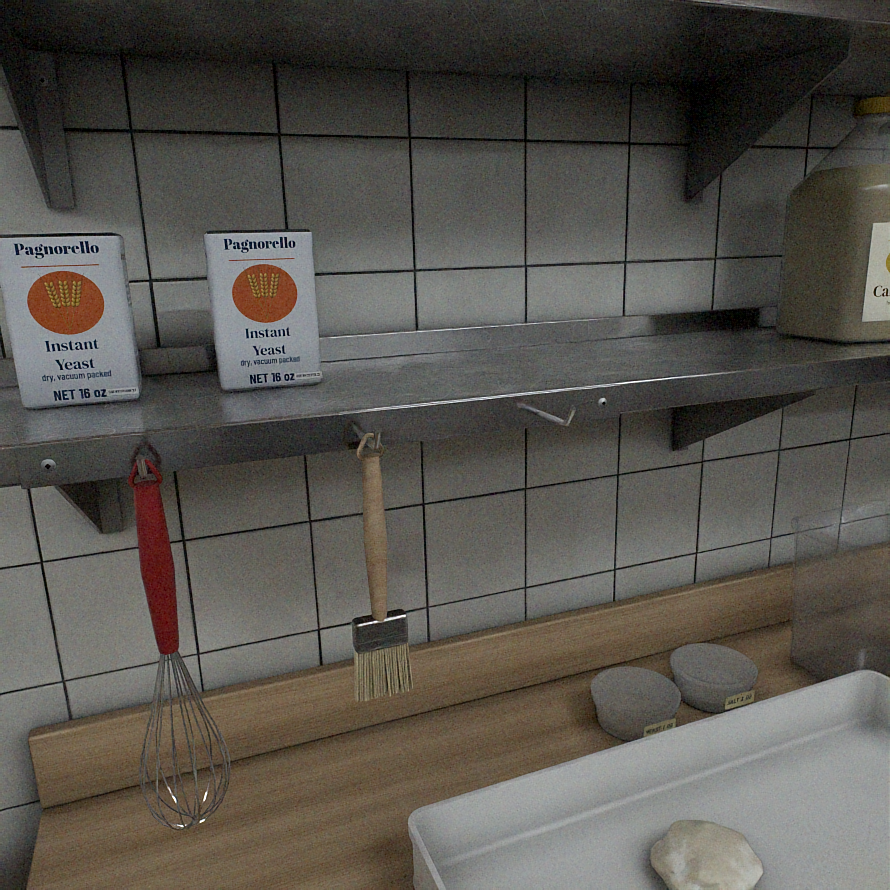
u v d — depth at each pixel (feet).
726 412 3.300
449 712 3.451
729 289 3.608
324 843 2.708
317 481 3.088
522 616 3.622
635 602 3.759
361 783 3.008
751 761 3.029
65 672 2.902
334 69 2.739
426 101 2.885
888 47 2.668
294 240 2.288
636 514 3.727
